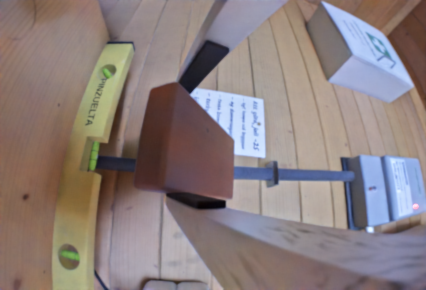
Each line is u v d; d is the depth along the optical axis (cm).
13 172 11.6
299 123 44.0
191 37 48.5
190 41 47.8
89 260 17.8
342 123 47.1
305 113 45.5
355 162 38.1
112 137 35.3
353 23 48.7
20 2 8.5
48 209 16.8
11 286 9.0
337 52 46.0
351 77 48.1
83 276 16.3
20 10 8.8
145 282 27.5
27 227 12.9
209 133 8.8
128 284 26.8
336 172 37.4
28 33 10.7
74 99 21.4
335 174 36.9
